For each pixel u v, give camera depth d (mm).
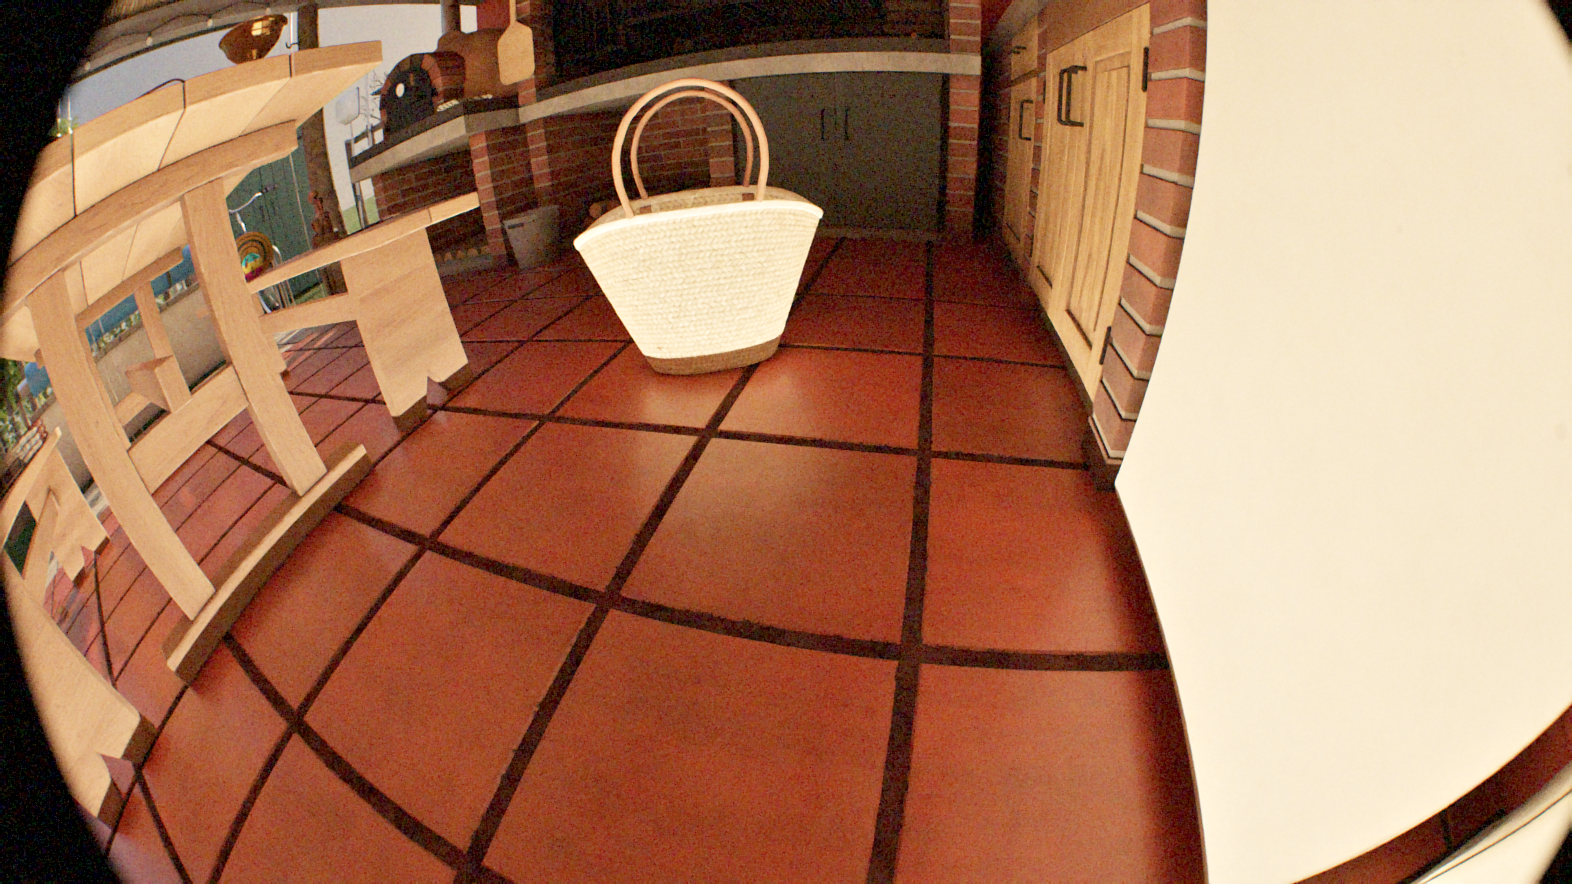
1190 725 334
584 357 1131
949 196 1859
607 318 1344
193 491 663
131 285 457
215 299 372
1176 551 437
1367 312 188
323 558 562
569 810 343
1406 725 111
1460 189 91
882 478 742
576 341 1227
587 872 296
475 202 820
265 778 247
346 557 572
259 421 497
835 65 1597
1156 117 460
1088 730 404
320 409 1006
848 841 339
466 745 377
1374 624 161
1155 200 498
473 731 392
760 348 1040
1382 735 126
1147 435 539
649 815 351
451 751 367
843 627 532
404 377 868
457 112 1549
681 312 919
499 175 1890
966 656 497
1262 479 306
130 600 315
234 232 2195
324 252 631
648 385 998
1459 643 93
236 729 273
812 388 967
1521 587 61
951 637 514
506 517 672
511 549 619
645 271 849
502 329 1353
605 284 888
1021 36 1182
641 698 453
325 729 336
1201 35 333
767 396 946
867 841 338
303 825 227
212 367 1670
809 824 353
